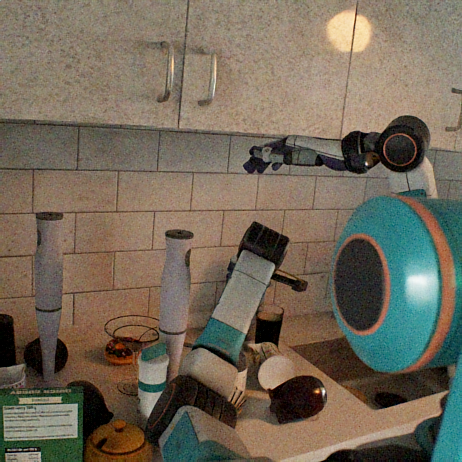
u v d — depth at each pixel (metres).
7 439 0.821
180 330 1.009
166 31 0.957
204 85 1.018
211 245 1.489
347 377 1.697
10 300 1.262
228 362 0.775
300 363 1.378
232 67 1.036
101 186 1.300
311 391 1.097
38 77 0.874
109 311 1.393
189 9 0.966
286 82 1.102
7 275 1.245
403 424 1.140
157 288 1.443
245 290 0.837
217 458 0.482
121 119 0.959
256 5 1.027
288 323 1.626
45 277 1.025
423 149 0.751
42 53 0.868
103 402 0.997
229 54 1.026
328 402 1.203
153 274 1.427
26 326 1.297
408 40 1.229
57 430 0.839
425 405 1.223
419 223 0.367
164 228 1.408
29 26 0.847
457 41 1.305
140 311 1.436
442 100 1.329
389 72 1.225
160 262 1.428
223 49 1.018
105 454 0.847
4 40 0.835
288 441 1.046
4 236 1.220
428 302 0.354
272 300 1.640
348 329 0.418
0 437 0.817
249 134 1.458
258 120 1.093
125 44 0.929
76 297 1.340
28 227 1.241
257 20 1.036
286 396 1.092
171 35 0.963
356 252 0.403
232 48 1.026
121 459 0.846
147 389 0.944
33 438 0.832
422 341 0.361
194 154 1.396
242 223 1.519
